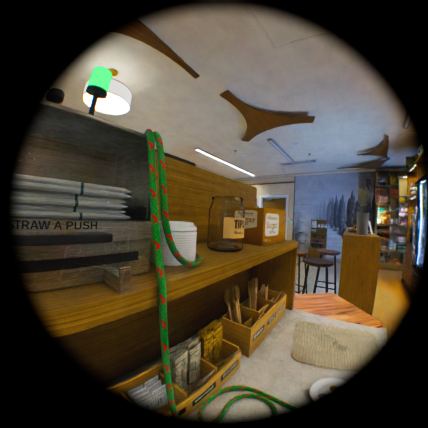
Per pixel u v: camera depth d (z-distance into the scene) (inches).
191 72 73.65
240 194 29.53
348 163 190.82
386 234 186.13
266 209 22.74
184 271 10.91
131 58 68.23
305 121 108.55
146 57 68.36
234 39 59.54
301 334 21.77
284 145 158.44
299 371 15.72
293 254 29.09
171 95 95.88
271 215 23.76
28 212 6.15
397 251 171.59
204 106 106.17
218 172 272.10
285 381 14.55
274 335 21.96
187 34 57.64
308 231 240.88
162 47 59.85
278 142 152.97
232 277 28.25
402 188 179.21
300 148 162.32
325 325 23.61
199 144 167.05
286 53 63.87
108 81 14.67
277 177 269.89
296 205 251.88
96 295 6.78
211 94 94.38
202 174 22.16
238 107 99.55
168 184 18.20
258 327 19.43
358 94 80.93
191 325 21.22
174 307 19.12
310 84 80.15
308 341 20.26
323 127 120.24
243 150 176.89
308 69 70.81
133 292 7.48
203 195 22.40
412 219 122.92
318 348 18.84
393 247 176.44
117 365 13.80
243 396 12.73
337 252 98.26
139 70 76.00
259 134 140.27
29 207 6.27
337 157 176.12
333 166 207.19
